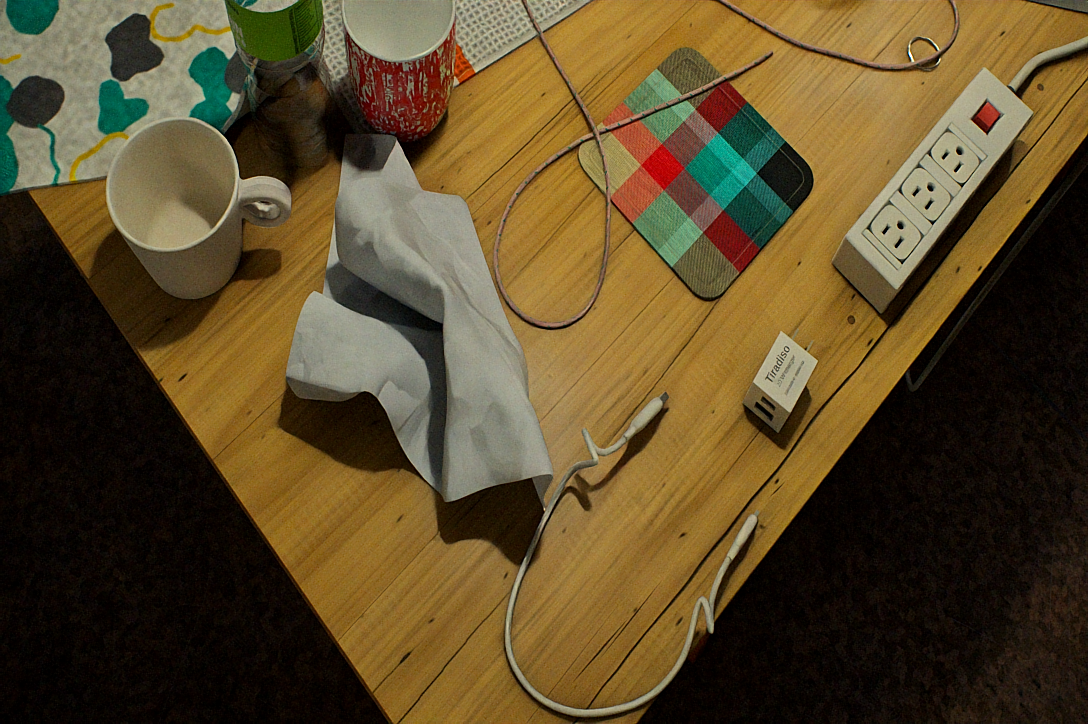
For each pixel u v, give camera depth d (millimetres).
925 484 1546
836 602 1466
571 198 793
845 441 738
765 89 850
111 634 1362
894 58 874
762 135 828
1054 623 1483
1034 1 911
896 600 1475
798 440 736
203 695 1344
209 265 700
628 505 705
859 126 844
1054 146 854
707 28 868
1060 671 1458
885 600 1474
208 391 709
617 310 761
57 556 1393
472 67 828
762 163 818
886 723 1409
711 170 811
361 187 704
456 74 824
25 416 1462
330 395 674
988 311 1669
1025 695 1440
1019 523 1536
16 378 1482
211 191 749
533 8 856
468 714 645
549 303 758
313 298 692
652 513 705
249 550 1419
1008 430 1592
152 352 716
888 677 1433
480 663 657
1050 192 1770
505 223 780
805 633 1445
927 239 768
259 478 689
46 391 1478
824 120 843
